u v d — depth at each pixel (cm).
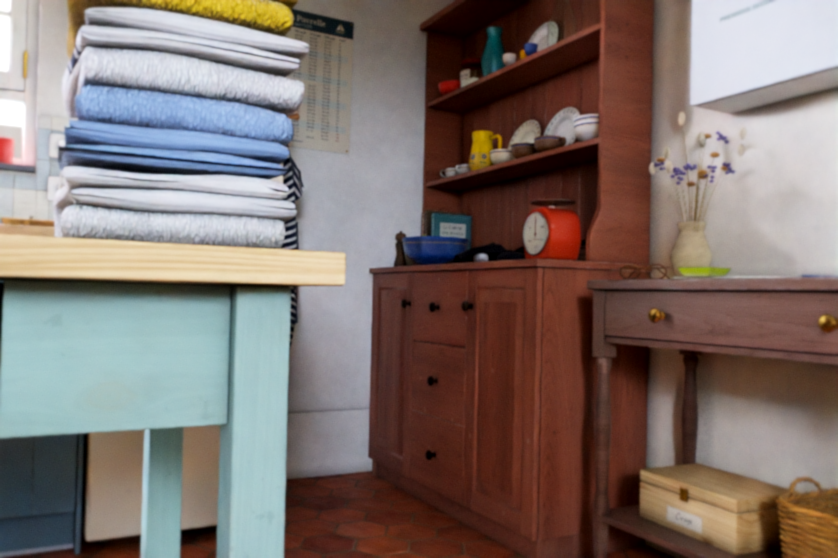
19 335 51.0
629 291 177.9
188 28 54.7
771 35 171.5
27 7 262.8
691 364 201.3
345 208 303.4
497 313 219.9
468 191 314.6
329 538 220.7
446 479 243.4
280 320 58.3
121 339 54.1
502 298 218.3
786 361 182.7
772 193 187.6
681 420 211.5
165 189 54.4
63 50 254.1
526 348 206.3
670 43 219.6
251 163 56.8
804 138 180.2
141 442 207.6
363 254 307.1
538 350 202.8
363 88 307.6
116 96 52.8
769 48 171.8
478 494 226.2
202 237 55.1
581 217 248.9
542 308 203.6
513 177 281.6
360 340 306.2
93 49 52.5
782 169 185.3
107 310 53.7
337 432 299.7
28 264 47.3
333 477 294.3
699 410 205.9
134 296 54.6
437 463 249.1
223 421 57.6
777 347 142.1
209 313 57.1
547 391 203.9
